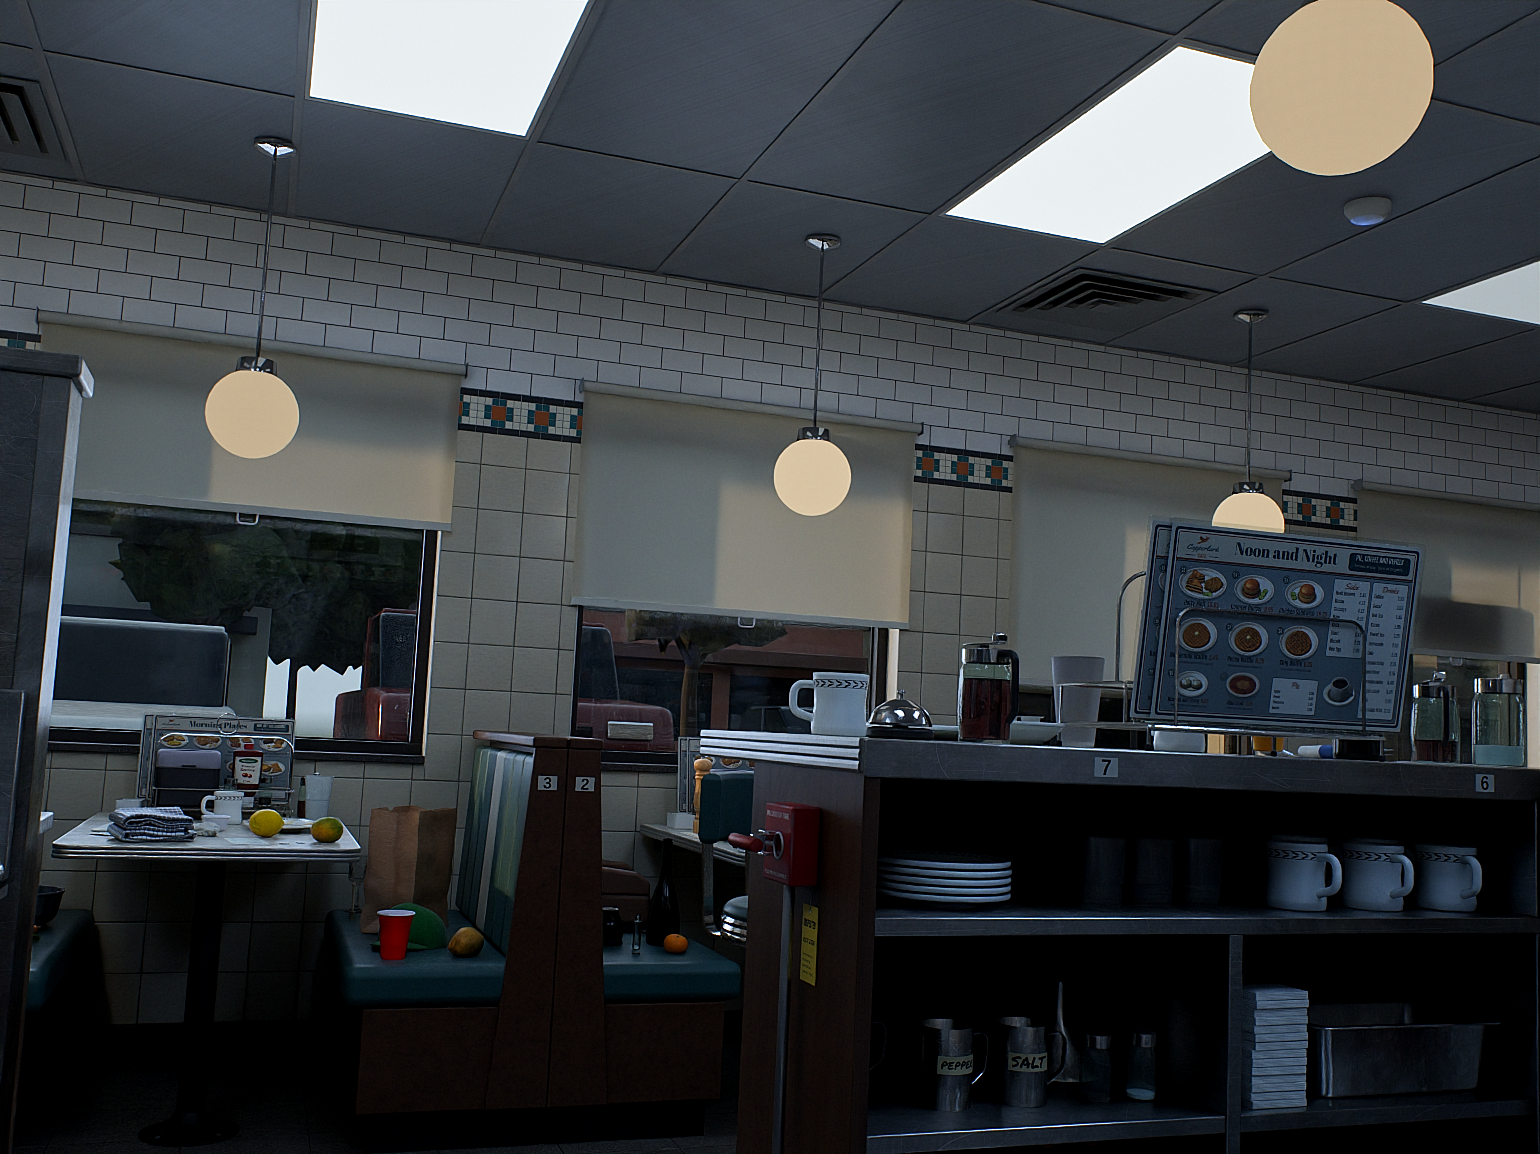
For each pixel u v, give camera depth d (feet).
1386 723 6.692
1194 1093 6.156
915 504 17.832
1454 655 20.498
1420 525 20.497
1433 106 11.639
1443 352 18.591
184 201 15.156
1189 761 6.005
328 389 15.434
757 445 17.090
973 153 12.996
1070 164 13.149
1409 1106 6.278
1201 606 6.318
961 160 13.165
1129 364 19.096
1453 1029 6.557
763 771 6.594
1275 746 7.300
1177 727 6.205
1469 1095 6.528
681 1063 12.452
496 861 13.301
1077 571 18.474
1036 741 6.433
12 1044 6.136
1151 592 6.242
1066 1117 5.808
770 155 13.220
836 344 17.636
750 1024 6.489
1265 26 10.481
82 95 12.650
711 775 8.592
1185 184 13.487
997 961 6.995
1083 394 18.809
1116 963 6.778
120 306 14.853
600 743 12.395
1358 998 7.609
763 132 12.754
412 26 11.105
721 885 16.572
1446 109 11.682
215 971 12.014
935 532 17.896
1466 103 11.555
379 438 15.577
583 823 12.288
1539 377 19.565
